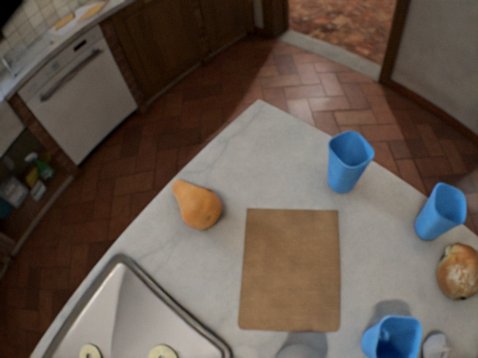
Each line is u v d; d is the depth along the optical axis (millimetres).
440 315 379
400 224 457
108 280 451
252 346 394
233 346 395
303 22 2365
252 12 2059
